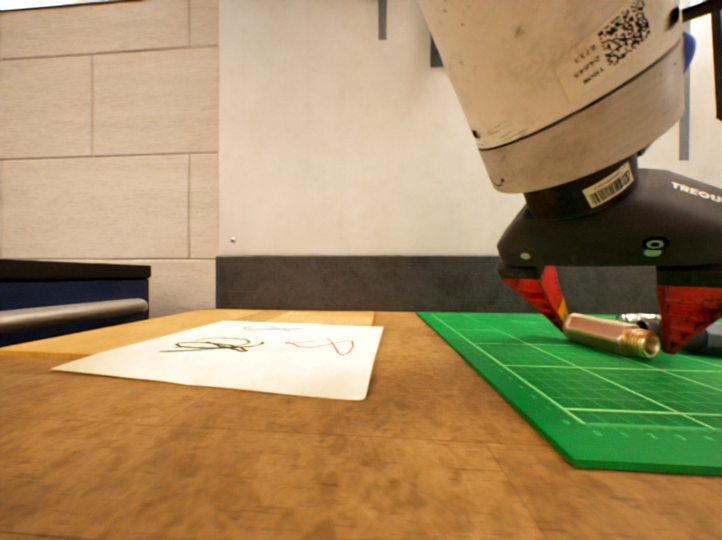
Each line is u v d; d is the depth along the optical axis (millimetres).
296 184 414
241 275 413
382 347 201
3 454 80
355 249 407
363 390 122
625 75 81
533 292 210
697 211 103
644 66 80
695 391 120
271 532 56
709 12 82
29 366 156
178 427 95
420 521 59
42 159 554
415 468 75
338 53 407
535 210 140
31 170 553
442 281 389
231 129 421
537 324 283
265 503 63
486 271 384
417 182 399
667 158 371
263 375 138
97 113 540
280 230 416
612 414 100
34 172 552
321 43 409
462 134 393
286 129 414
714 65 333
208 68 521
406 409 108
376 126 403
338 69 407
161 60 528
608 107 86
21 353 174
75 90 543
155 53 529
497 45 87
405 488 68
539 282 182
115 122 537
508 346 194
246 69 419
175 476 72
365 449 83
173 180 528
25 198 554
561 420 95
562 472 74
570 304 375
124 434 90
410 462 78
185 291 527
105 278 352
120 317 356
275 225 417
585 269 373
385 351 190
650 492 67
